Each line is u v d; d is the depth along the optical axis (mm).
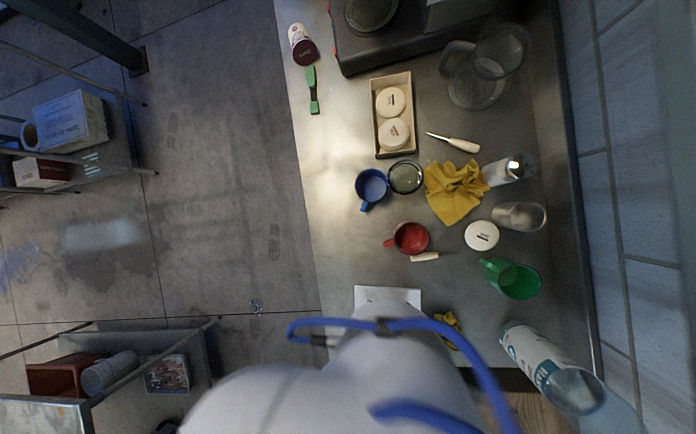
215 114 1697
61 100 1541
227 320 1791
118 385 1094
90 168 1714
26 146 1737
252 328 1742
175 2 1716
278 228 1636
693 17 121
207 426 68
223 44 1645
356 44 516
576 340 475
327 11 595
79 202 2092
